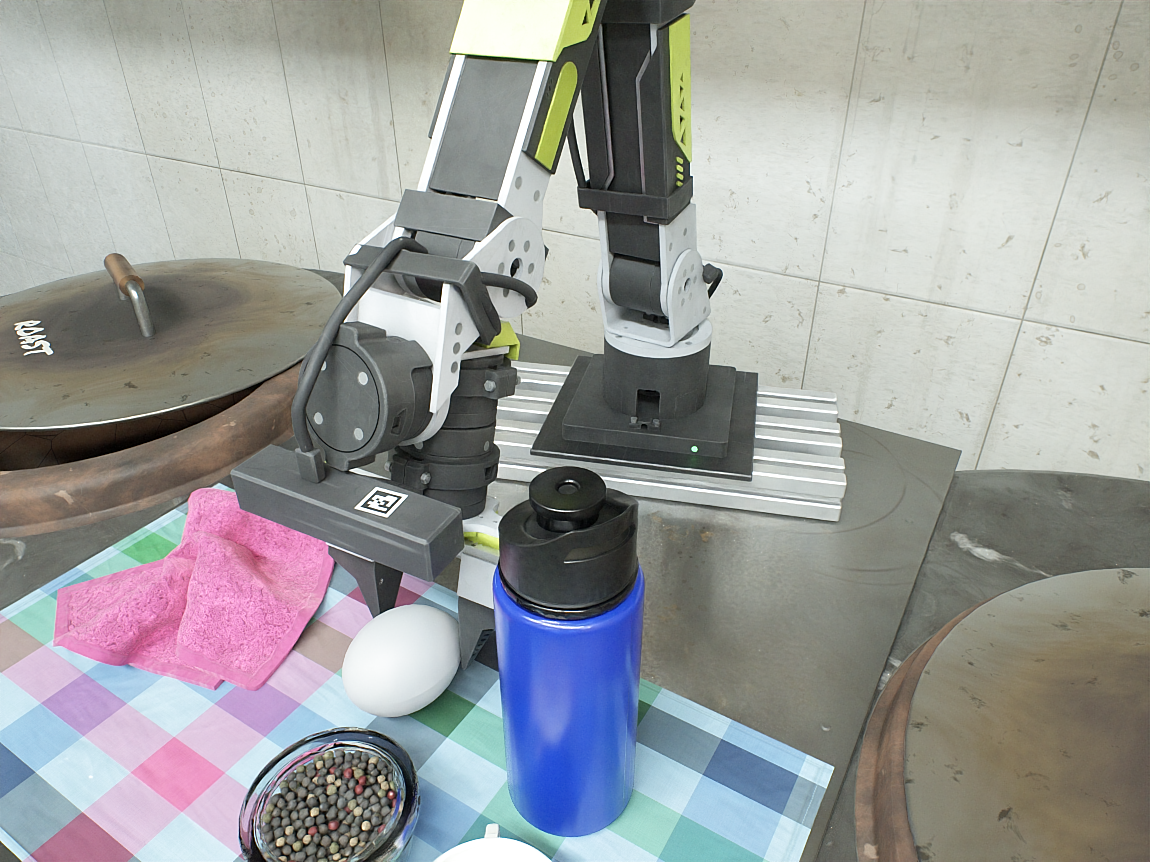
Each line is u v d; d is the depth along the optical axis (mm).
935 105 730
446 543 378
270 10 1099
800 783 458
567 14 404
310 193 1222
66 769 467
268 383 815
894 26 719
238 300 962
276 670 530
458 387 432
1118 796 400
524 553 337
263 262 1105
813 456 677
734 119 832
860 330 863
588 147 574
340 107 1111
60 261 1739
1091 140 681
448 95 435
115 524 674
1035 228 732
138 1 1231
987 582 609
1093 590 539
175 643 545
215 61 1201
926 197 769
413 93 1034
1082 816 393
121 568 618
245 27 1138
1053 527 665
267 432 771
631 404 688
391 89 1050
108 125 1419
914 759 430
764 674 528
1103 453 789
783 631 561
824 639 554
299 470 399
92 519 677
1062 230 722
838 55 753
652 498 696
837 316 869
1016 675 474
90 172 1518
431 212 421
